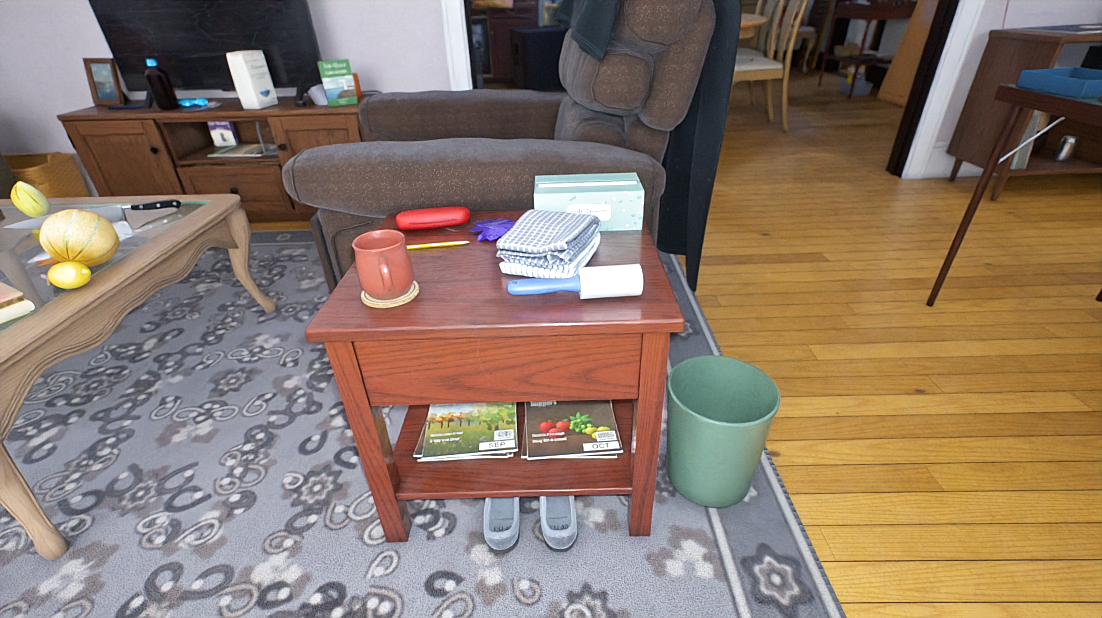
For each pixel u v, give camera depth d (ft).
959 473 4.125
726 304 6.353
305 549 3.708
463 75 8.977
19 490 3.552
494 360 2.910
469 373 2.957
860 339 5.660
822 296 6.439
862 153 11.456
